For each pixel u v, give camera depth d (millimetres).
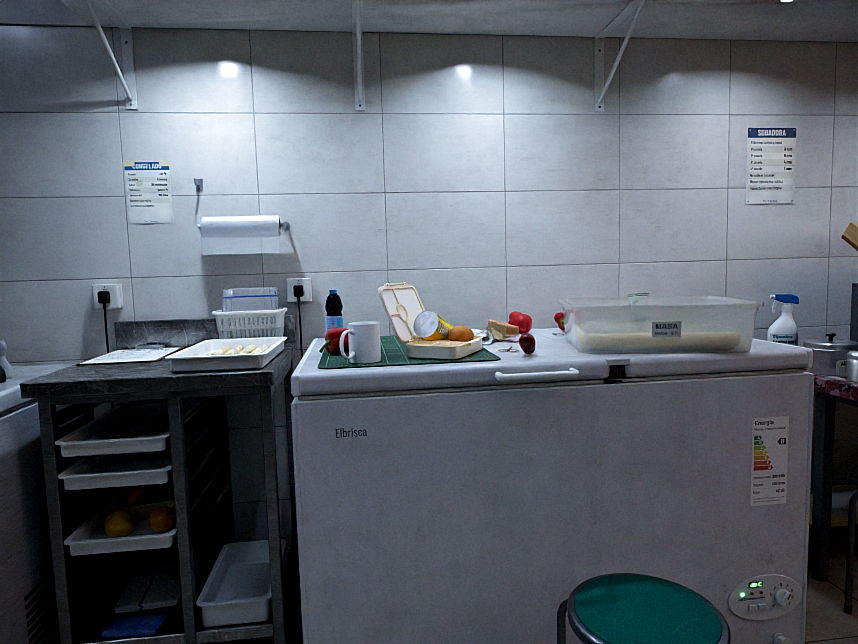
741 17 1995
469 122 2103
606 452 1396
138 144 1970
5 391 1477
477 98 2099
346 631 1355
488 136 2116
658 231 2231
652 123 2189
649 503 1423
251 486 2124
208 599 1656
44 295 1976
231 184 2019
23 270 1961
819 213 2309
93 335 2008
